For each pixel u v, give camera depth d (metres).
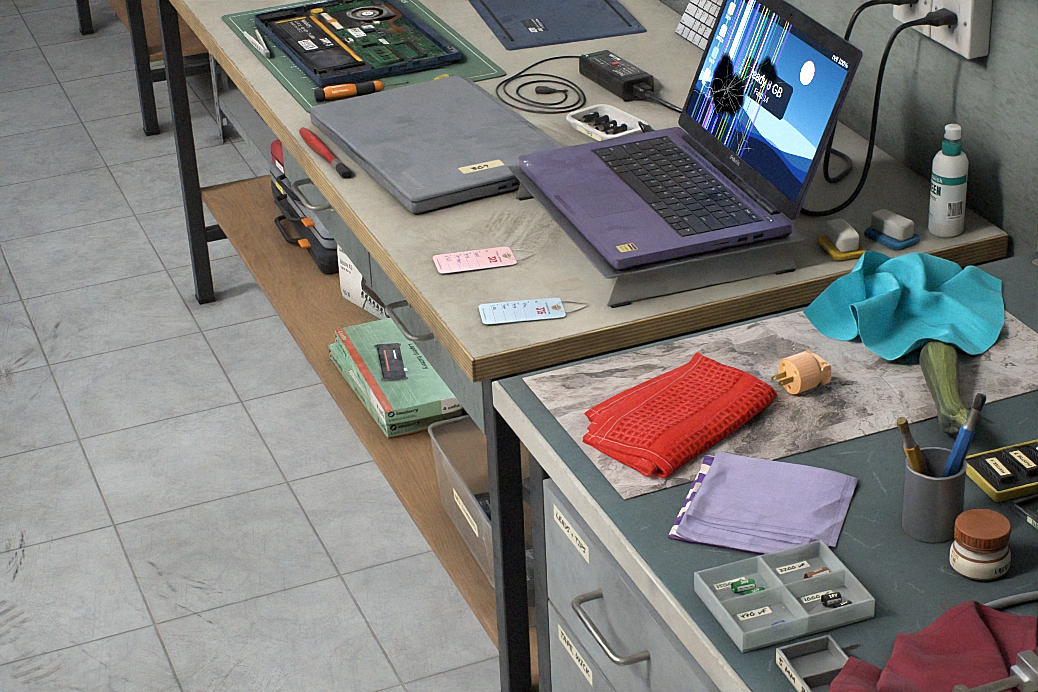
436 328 2.257
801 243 2.375
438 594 3.058
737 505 1.833
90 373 3.721
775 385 2.039
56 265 4.135
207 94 4.961
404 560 3.142
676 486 1.882
